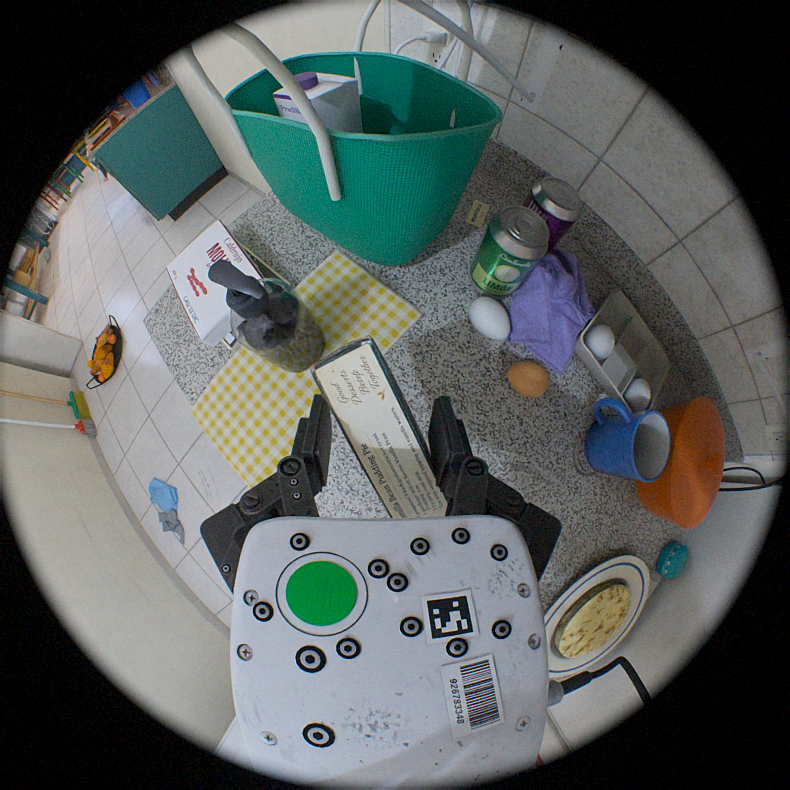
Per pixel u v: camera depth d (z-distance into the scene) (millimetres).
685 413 242
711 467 207
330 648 54
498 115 152
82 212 1533
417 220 235
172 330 346
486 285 312
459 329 342
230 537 91
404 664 51
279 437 323
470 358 337
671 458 238
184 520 1160
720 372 249
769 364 141
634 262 293
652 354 328
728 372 232
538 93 192
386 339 337
